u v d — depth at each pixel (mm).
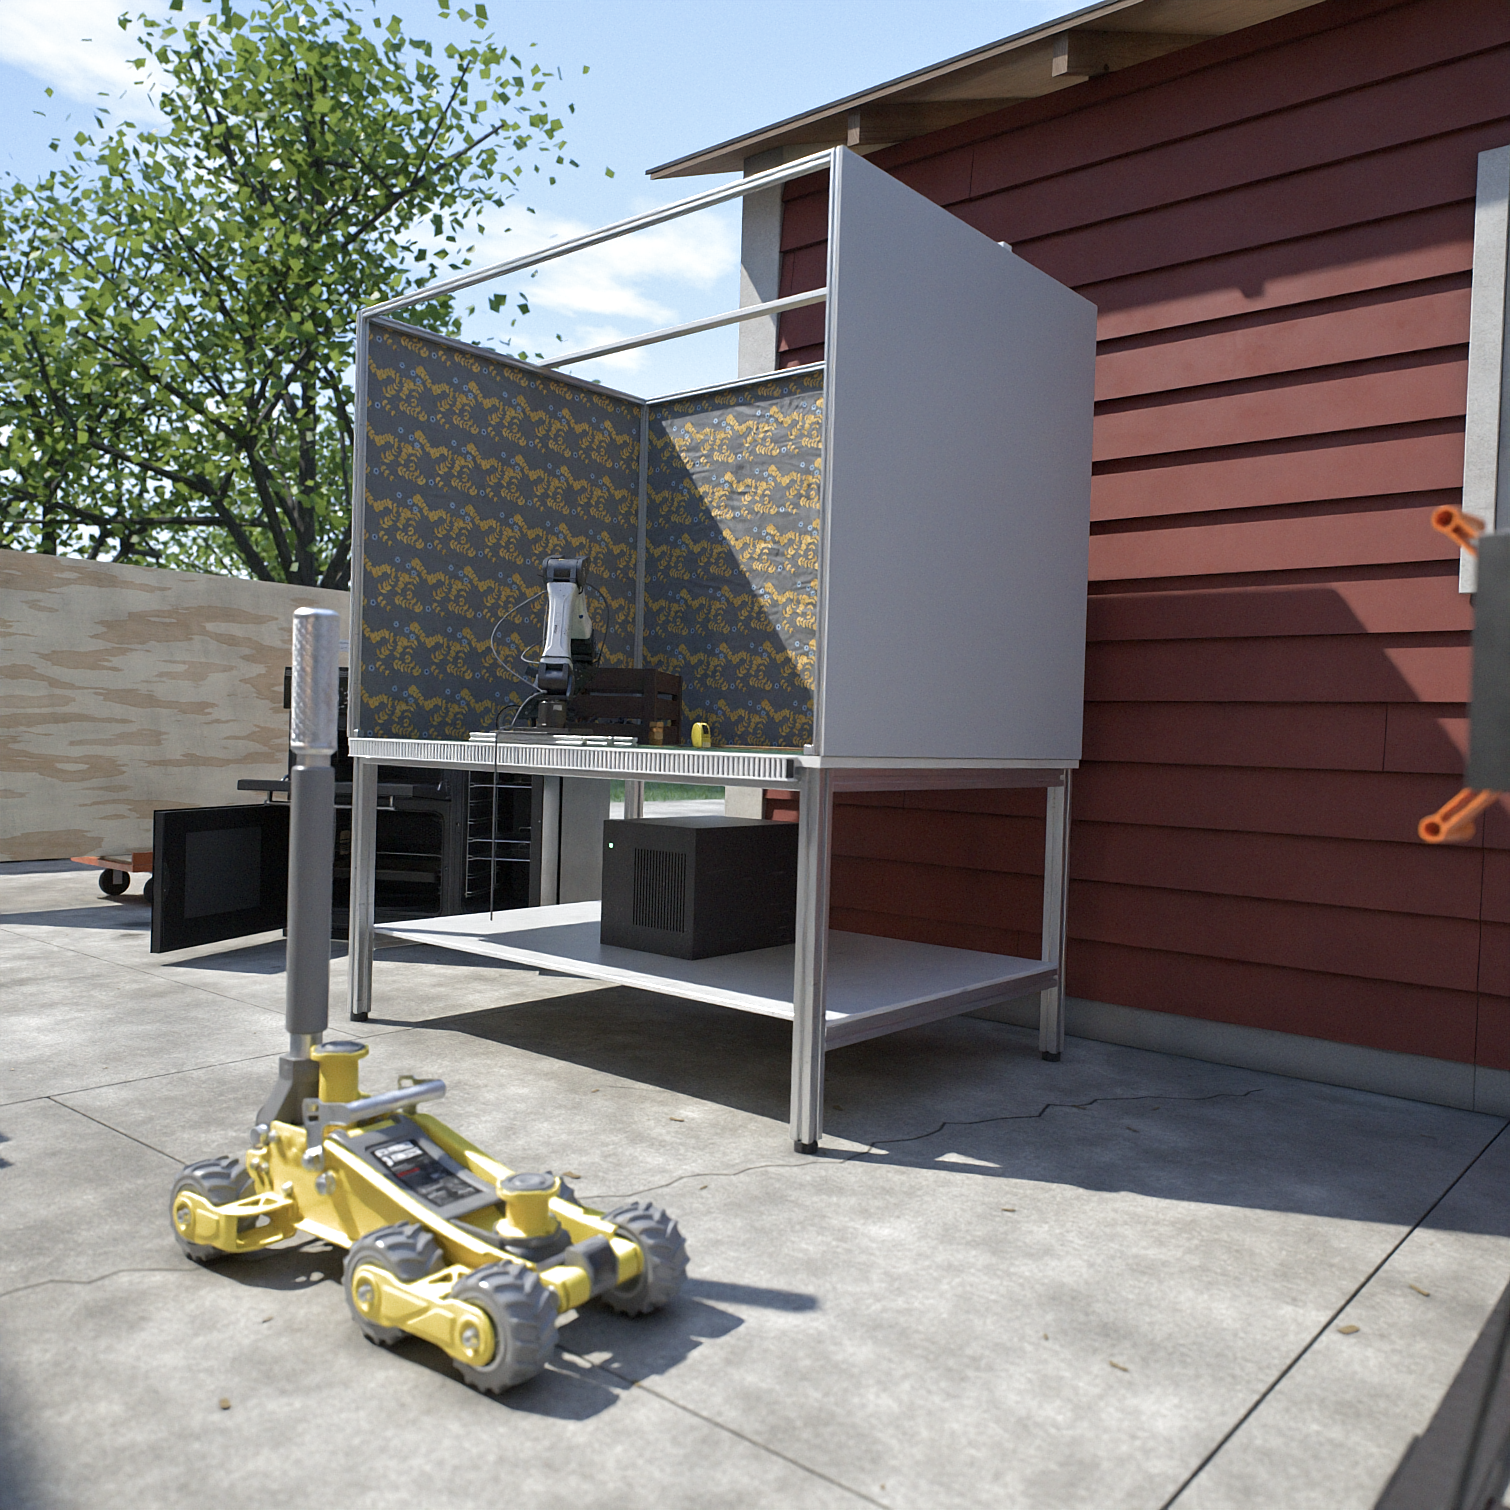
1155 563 3139
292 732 1829
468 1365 1432
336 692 1843
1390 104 2815
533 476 3632
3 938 4260
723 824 3020
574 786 4398
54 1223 1877
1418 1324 1678
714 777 2420
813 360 3831
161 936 3865
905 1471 1302
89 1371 1457
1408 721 2782
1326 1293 1764
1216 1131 2495
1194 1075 2919
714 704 3765
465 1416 1381
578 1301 1484
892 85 3381
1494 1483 1058
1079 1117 2559
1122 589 3204
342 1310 1622
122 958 3962
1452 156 2737
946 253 2488
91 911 4907
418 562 3348
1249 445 3008
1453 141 2739
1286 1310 1706
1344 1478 1317
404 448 3304
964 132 3499
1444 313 2740
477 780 4450
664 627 3900
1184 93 3111
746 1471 1293
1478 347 2680
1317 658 2902
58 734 5074
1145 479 3164
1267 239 2971
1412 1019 2771
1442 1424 1142
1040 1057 3041
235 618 5714
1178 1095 2745
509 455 3564
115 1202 1964
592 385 3771
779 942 3112
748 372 3972
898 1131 2430
